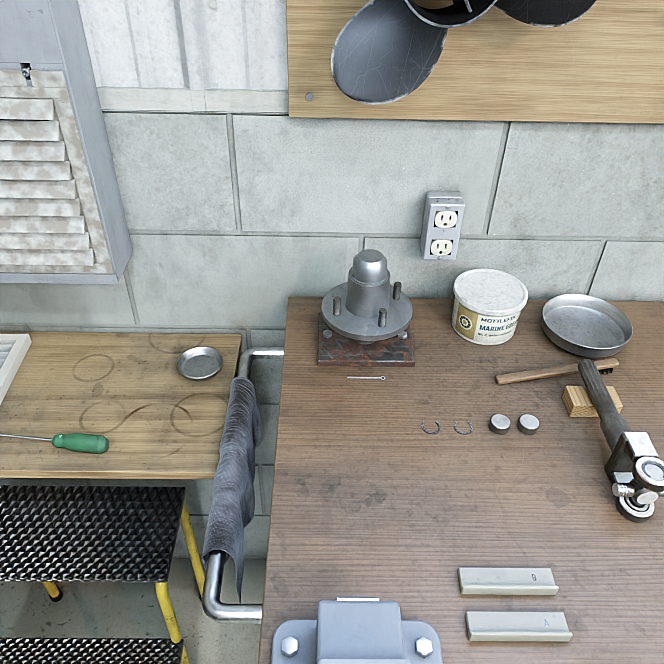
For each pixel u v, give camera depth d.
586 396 0.883
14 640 1.267
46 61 0.766
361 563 0.709
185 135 0.921
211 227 1.022
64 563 1.141
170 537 1.186
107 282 0.973
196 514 1.557
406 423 0.872
